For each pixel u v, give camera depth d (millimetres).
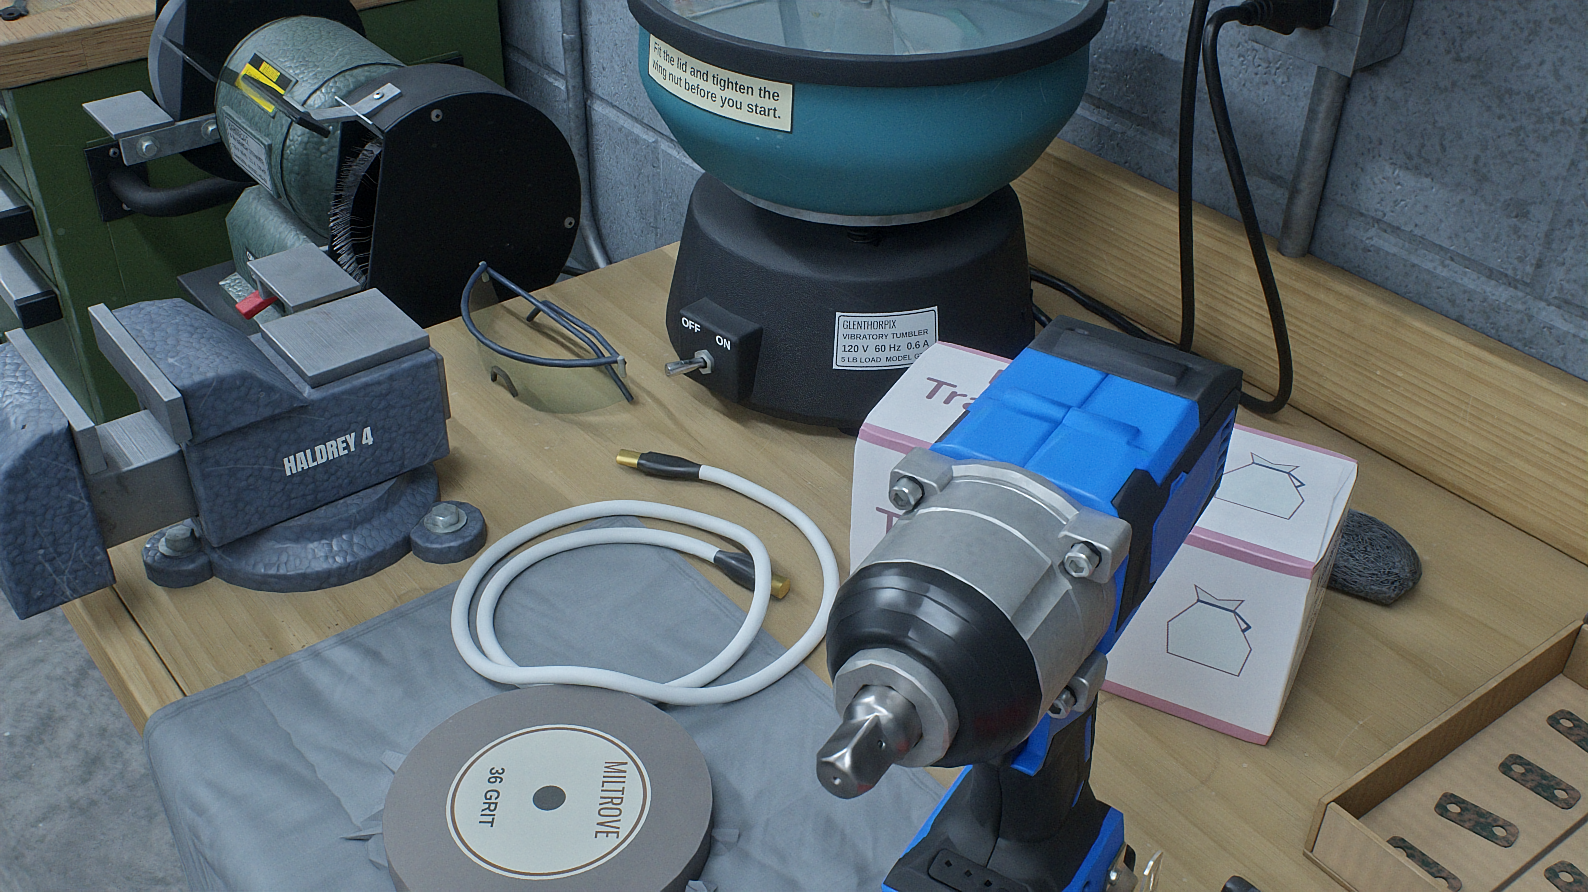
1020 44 760
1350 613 781
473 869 616
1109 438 452
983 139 783
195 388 704
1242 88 905
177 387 700
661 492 853
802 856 649
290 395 739
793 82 761
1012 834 555
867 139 769
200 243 1454
